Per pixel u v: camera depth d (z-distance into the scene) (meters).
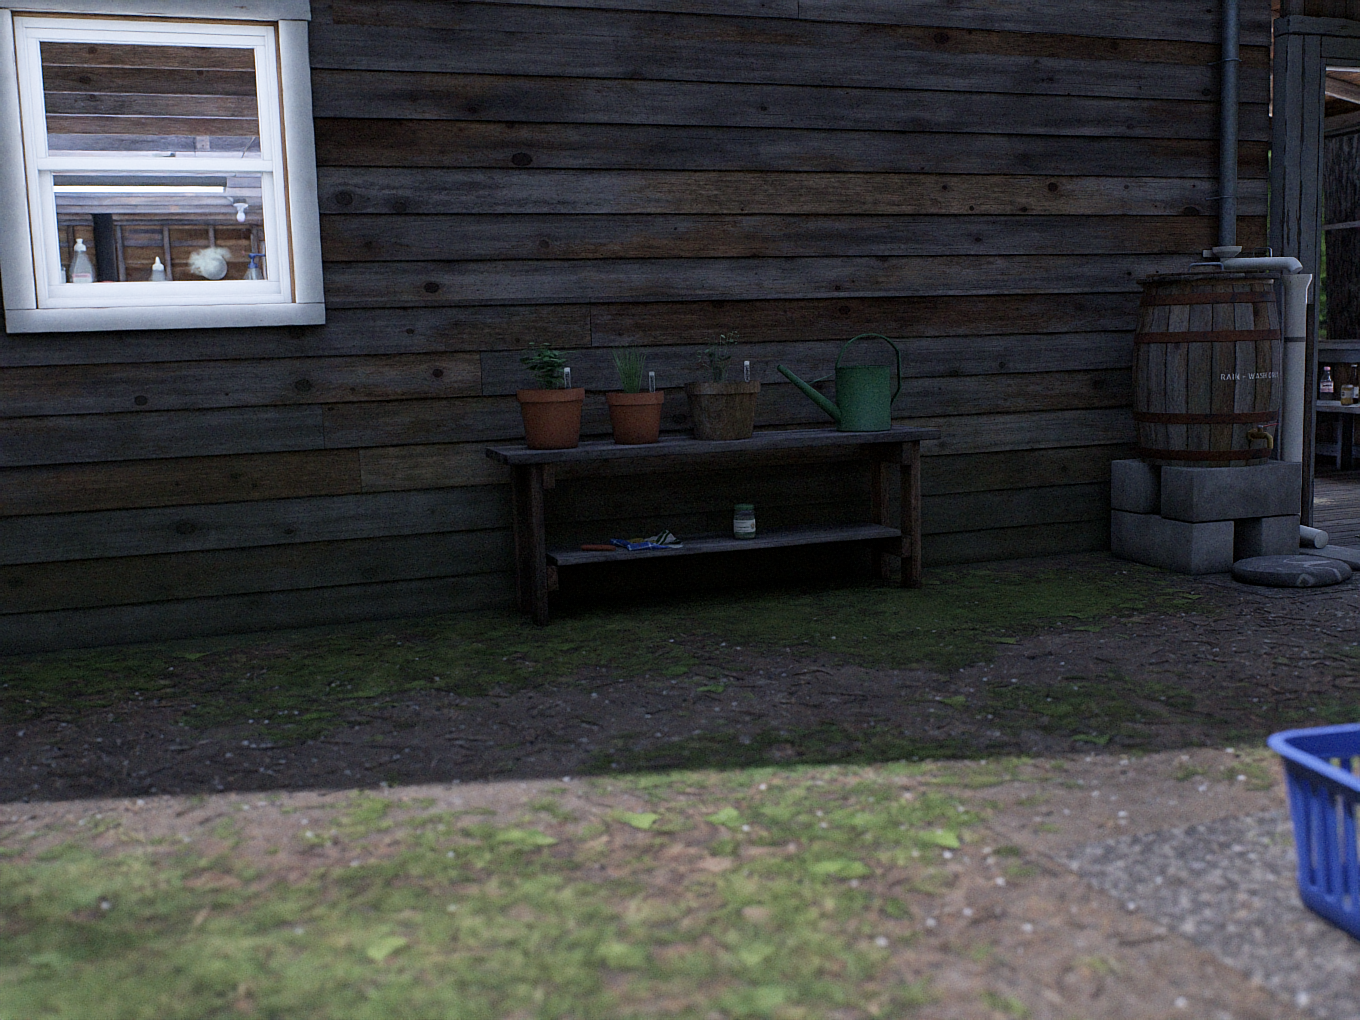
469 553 4.680
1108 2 5.283
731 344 4.921
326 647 4.189
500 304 4.614
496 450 4.475
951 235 5.167
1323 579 4.642
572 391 4.409
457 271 4.558
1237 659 3.698
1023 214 5.269
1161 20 5.372
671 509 4.910
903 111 5.040
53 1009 1.914
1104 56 5.306
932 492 5.264
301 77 4.298
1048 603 4.524
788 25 4.854
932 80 5.063
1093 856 2.359
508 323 4.636
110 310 4.189
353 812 2.696
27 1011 1.909
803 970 1.969
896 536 4.811
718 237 4.853
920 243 5.125
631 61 4.672
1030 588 4.785
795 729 3.173
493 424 4.656
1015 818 2.558
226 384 4.350
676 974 1.968
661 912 2.186
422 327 4.540
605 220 4.710
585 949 2.058
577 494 4.788
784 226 4.935
